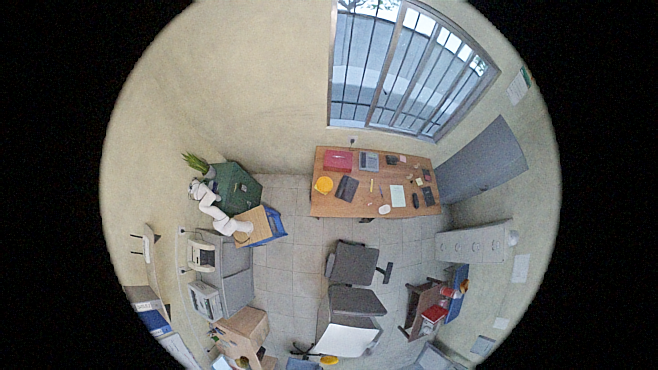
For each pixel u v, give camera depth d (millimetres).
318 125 1020
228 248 1061
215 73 405
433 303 957
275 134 1110
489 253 604
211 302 556
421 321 864
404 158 1279
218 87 517
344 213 1076
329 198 1112
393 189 1163
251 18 165
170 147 544
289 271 1517
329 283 1488
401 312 1284
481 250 743
